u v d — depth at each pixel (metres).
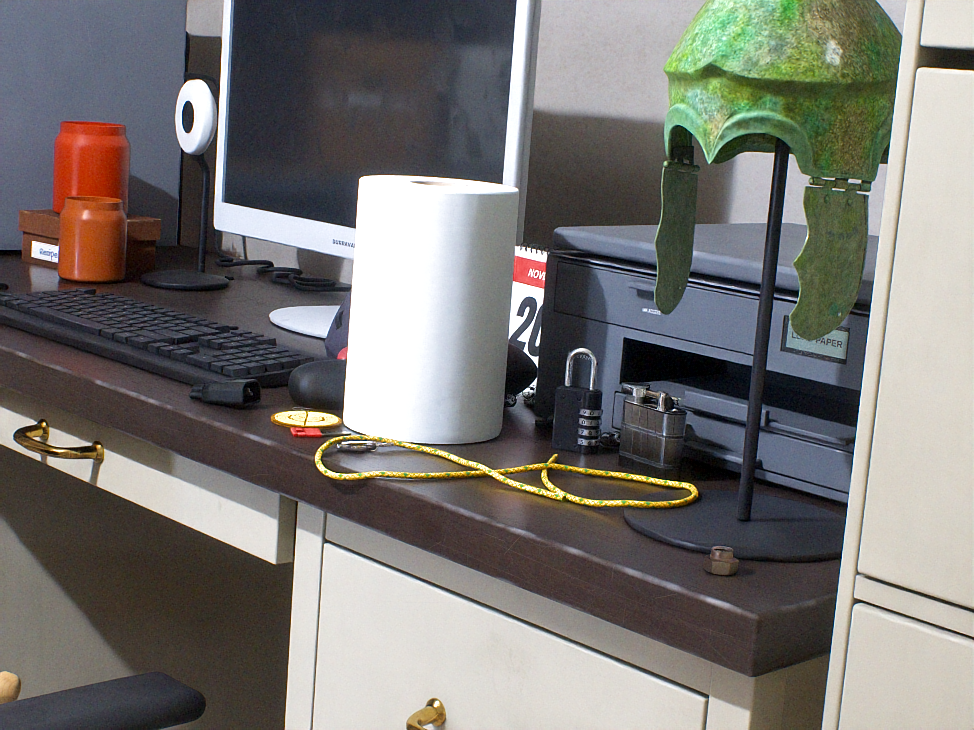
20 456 1.996
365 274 1.378
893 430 0.960
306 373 1.473
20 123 2.253
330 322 1.855
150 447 1.525
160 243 2.435
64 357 1.618
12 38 2.224
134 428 1.486
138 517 2.124
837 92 1.067
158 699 1.421
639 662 1.121
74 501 2.057
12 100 2.240
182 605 2.195
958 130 0.918
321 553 1.357
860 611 0.984
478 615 1.226
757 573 1.090
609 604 1.091
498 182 1.696
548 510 1.203
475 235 1.354
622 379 1.425
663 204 1.146
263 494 1.406
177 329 1.685
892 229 0.956
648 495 1.246
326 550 1.350
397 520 1.238
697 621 1.039
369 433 1.387
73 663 2.098
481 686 1.229
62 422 1.634
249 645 2.283
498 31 1.682
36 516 2.025
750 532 1.167
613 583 1.088
